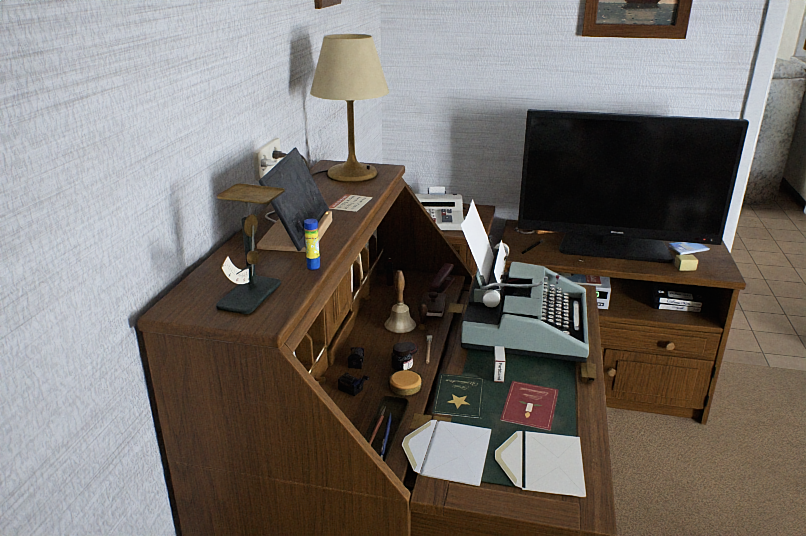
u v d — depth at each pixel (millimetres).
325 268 1323
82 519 1084
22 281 907
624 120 2319
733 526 2119
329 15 2017
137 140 1132
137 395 1205
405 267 2053
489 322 1621
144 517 1267
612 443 2472
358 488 1215
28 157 897
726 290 2396
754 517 2152
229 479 1280
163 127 1205
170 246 1266
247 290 1220
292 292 1232
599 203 2462
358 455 1180
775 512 2171
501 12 2494
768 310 3369
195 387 1197
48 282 956
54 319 976
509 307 1608
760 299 3473
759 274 3737
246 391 1174
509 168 2740
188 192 1311
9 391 903
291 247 1392
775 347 3060
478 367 1582
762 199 4695
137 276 1170
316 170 1898
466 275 2019
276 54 1662
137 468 1228
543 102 2599
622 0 2382
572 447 1326
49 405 983
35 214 919
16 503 936
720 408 2658
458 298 1901
